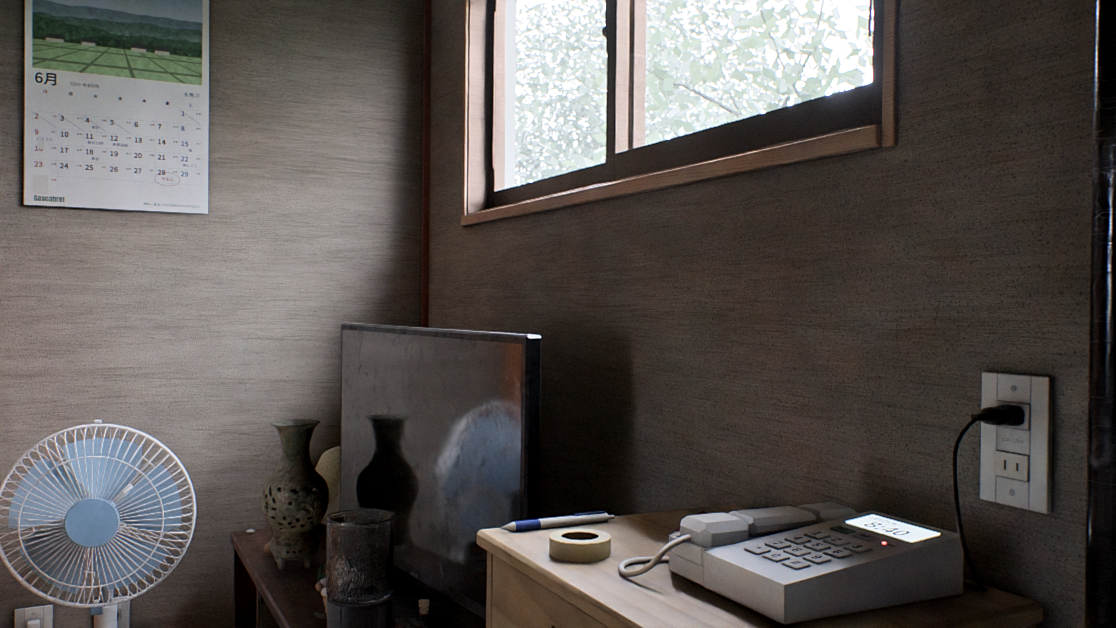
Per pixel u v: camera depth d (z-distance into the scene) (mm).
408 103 2380
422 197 2396
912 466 983
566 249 1701
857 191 1055
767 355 1194
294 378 2268
